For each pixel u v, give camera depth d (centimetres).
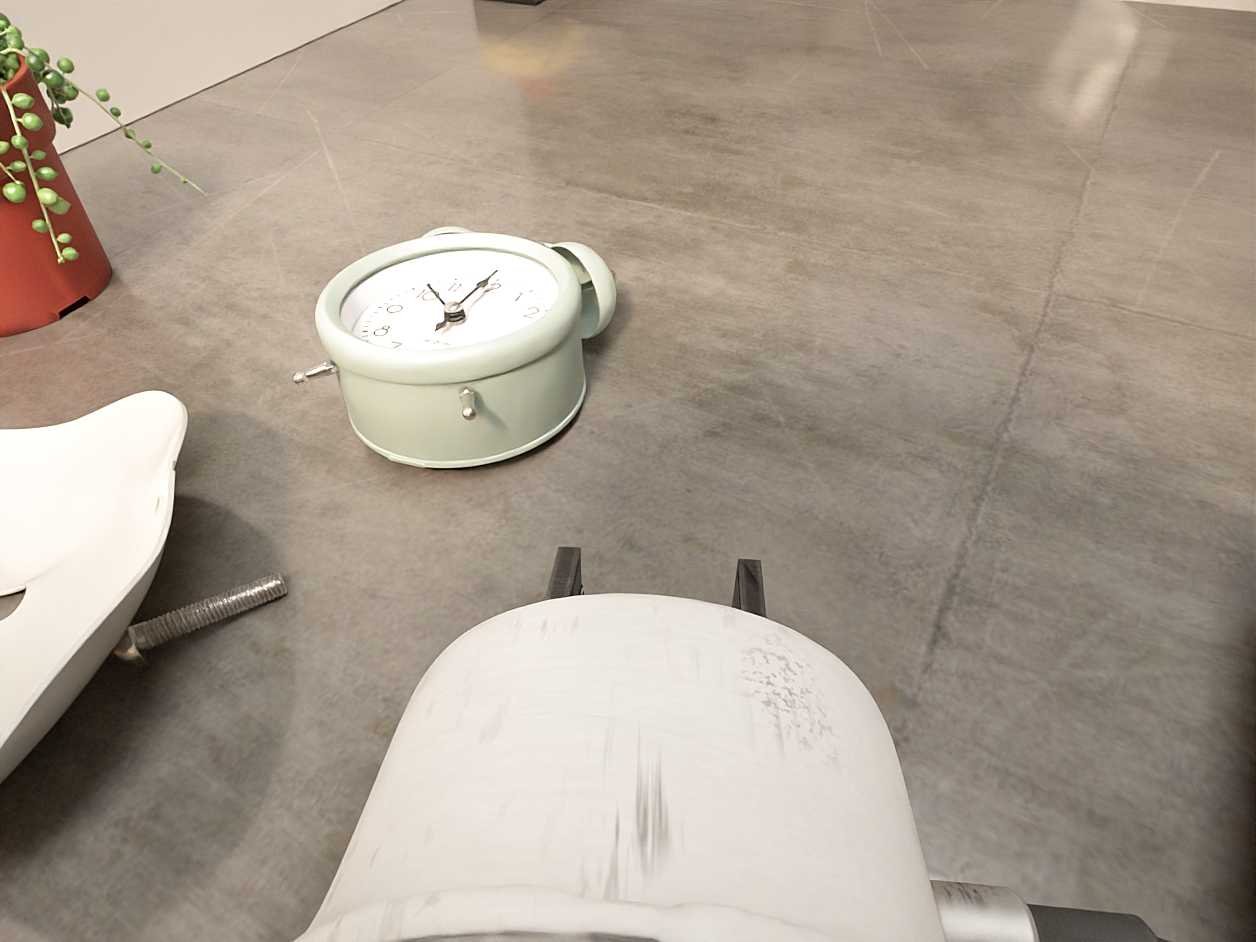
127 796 19.1
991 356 28.7
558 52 54.1
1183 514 23.1
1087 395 27.0
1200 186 36.3
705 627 10.2
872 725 10.1
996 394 27.3
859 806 8.6
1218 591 21.3
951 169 38.9
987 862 16.9
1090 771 18.1
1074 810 17.6
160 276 36.2
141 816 18.7
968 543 22.9
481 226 37.7
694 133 43.6
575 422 27.6
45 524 24.9
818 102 45.5
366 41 58.2
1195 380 27.2
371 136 46.0
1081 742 18.6
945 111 43.7
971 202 36.5
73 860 18.1
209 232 38.9
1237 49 47.3
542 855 7.4
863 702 10.4
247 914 17.1
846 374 28.5
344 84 52.2
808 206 37.2
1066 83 45.3
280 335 32.3
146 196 42.2
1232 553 22.1
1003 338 29.4
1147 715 19.0
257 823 18.4
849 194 37.7
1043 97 44.2
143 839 18.3
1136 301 30.5
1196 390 26.8
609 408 28.0
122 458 24.2
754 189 38.7
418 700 10.5
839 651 20.7
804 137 42.4
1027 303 30.8
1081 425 26.0
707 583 22.4
